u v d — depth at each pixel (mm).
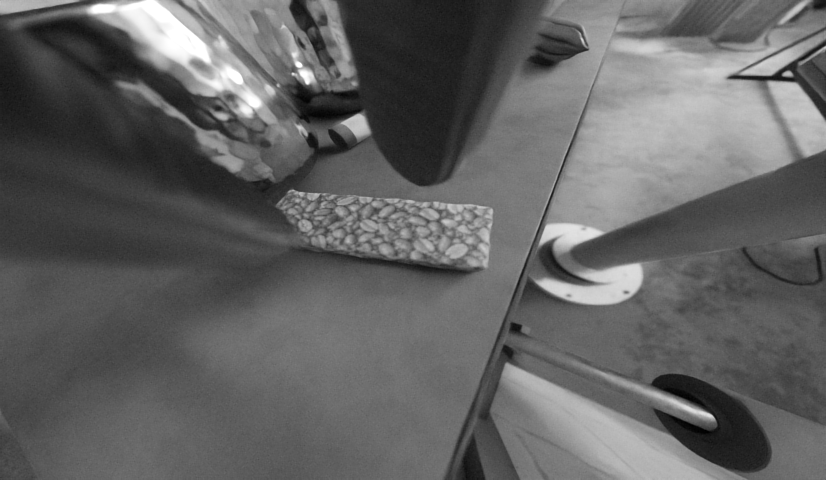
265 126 87
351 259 91
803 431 166
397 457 55
